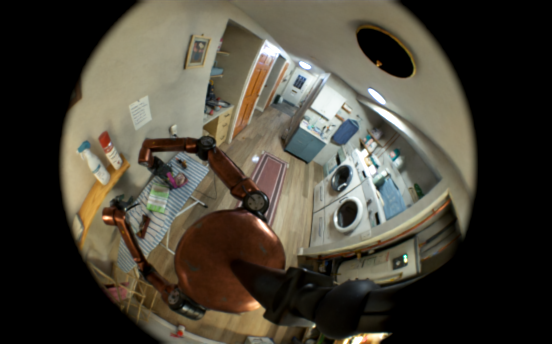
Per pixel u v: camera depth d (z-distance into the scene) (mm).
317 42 720
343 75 1416
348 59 689
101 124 144
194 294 141
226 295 171
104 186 193
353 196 1417
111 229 237
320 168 3361
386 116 1042
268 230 356
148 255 693
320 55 1120
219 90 1759
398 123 818
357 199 1278
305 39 788
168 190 705
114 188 314
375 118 2072
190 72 600
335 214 1532
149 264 248
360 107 2085
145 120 460
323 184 2365
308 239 1808
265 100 3924
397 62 162
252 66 1425
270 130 3567
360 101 1835
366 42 212
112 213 154
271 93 3981
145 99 382
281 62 2908
